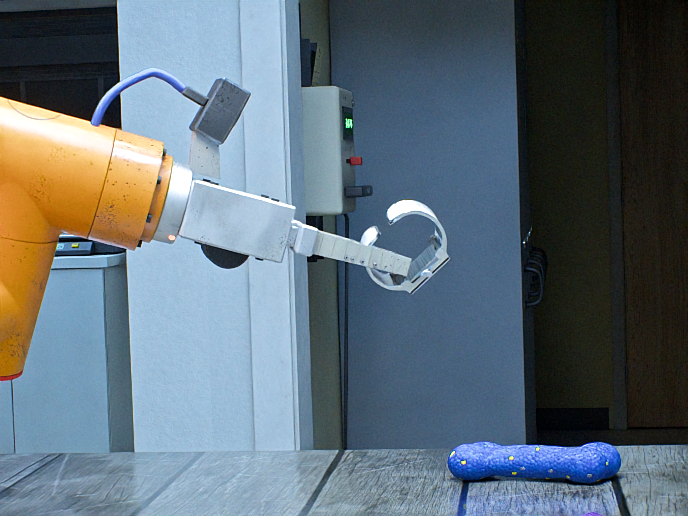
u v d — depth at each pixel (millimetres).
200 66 2310
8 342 1086
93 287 5685
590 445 1635
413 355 3622
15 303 1078
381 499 1578
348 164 2913
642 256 7065
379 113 3602
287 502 1579
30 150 1051
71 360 5712
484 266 3588
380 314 3627
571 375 7137
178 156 2322
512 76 3555
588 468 1603
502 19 3551
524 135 4178
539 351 7151
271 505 1567
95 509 1573
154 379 2346
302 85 3119
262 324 2306
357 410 3647
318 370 3344
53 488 1687
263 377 2311
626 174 7055
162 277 2336
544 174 7103
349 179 2922
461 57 3569
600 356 7114
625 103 7038
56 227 1081
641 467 1699
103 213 1067
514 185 3568
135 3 2318
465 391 3610
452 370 3611
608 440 6841
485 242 3585
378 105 3601
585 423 7136
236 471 1752
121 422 5864
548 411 7156
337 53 3607
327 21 3598
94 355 5699
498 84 3561
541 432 7105
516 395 3594
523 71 4247
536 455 1633
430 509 1525
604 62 7039
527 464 1635
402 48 3586
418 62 3583
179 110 2318
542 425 7164
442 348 3612
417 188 3599
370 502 1566
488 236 3583
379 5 3588
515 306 3583
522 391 3592
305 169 2823
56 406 5730
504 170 3569
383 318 3627
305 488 1646
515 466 1639
